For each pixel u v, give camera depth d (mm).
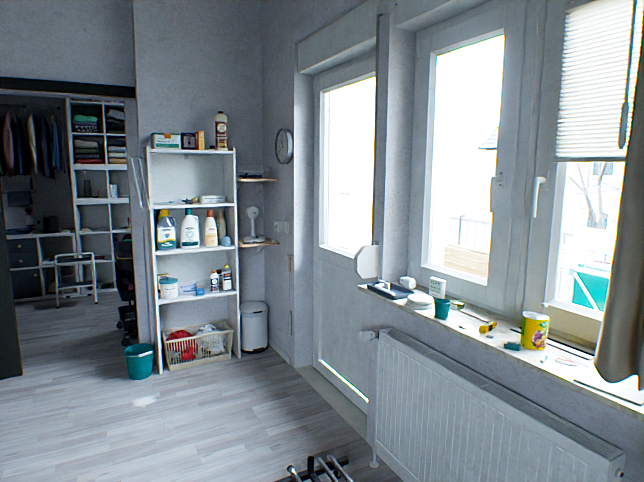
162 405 2547
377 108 1889
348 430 2324
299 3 2587
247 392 2716
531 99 1405
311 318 3062
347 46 2178
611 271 948
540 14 1350
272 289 3357
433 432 1592
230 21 3075
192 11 2939
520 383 1348
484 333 1382
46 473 1938
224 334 3231
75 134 4534
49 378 2841
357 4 2045
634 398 968
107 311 4221
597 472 1035
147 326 3287
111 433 2260
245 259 3408
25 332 3636
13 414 2405
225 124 2958
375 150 1924
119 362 3107
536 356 1215
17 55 2637
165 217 2860
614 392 996
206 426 2344
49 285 4887
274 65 3011
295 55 2710
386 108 1882
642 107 816
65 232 4597
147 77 2865
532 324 1246
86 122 4549
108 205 5077
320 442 2218
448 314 1575
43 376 2867
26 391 2664
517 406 1259
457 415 1469
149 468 1997
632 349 944
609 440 1103
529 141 1425
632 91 1108
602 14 1150
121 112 4749
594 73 1191
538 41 1365
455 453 1489
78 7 2758
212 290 3067
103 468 1987
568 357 1207
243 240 3158
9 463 1994
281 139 2922
